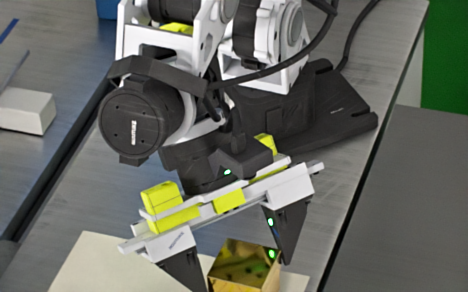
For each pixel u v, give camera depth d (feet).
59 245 4.603
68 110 5.144
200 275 4.203
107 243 4.598
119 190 4.795
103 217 4.696
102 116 3.872
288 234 4.278
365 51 5.332
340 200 4.704
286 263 4.323
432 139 4.921
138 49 3.946
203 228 4.632
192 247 4.146
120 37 3.946
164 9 3.990
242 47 4.614
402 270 4.442
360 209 4.666
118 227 4.655
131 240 4.160
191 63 3.890
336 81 5.142
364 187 4.748
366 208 4.668
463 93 9.584
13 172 4.894
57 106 5.165
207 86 3.892
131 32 3.936
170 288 4.429
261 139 4.257
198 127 4.076
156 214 4.092
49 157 4.953
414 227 4.588
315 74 5.180
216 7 3.934
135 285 4.446
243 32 4.576
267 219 4.319
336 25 5.470
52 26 5.557
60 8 5.650
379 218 4.628
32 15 5.622
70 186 4.823
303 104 4.861
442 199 4.684
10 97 5.048
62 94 5.219
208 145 4.084
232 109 3.879
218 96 4.159
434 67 9.821
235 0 4.032
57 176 4.987
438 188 4.726
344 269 4.457
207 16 3.875
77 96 5.205
